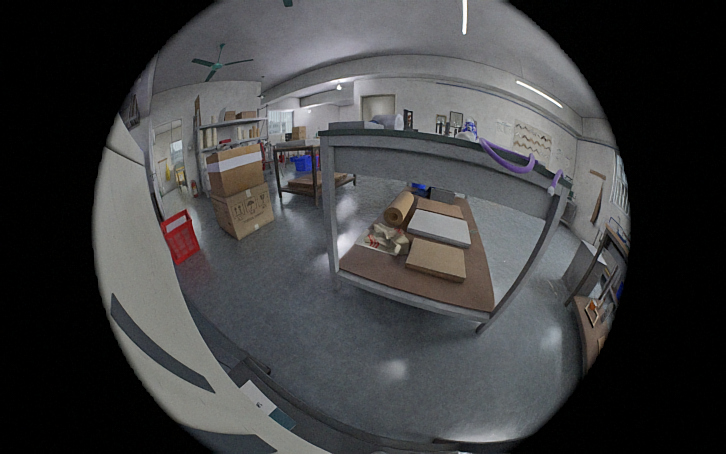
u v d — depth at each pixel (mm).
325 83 3495
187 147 2211
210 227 1565
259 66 2274
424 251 989
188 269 921
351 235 1524
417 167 513
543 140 1889
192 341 67
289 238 1449
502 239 1488
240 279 965
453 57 1913
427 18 882
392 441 171
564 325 392
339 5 751
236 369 311
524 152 2364
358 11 928
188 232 1063
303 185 2246
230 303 776
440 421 287
